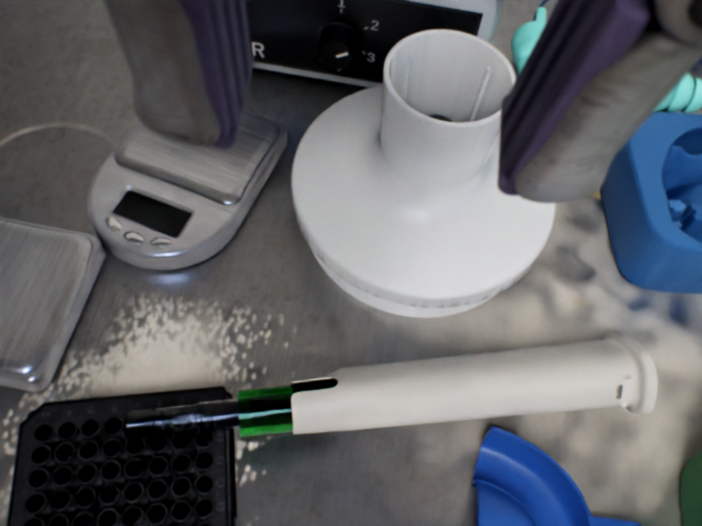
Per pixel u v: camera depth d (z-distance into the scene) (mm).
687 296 346
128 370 301
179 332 312
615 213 353
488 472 289
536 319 332
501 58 282
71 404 278
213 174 341
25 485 260
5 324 290
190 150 348
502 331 327
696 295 347
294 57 373
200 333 313
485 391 275
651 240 318
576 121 77
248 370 306
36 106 375
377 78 376
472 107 311
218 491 265
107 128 371
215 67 79
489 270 302
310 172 322
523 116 89
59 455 270
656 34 66
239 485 280
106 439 282
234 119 90
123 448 272
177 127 88
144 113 87
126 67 396
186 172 340
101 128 371
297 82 401
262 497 278
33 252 309
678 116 354
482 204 311
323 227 307
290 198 357
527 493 286
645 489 293
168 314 317
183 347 308
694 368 324
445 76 306
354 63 370
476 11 332
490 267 303
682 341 331
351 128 334
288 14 349
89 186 350
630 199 335
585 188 90
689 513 280
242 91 93
